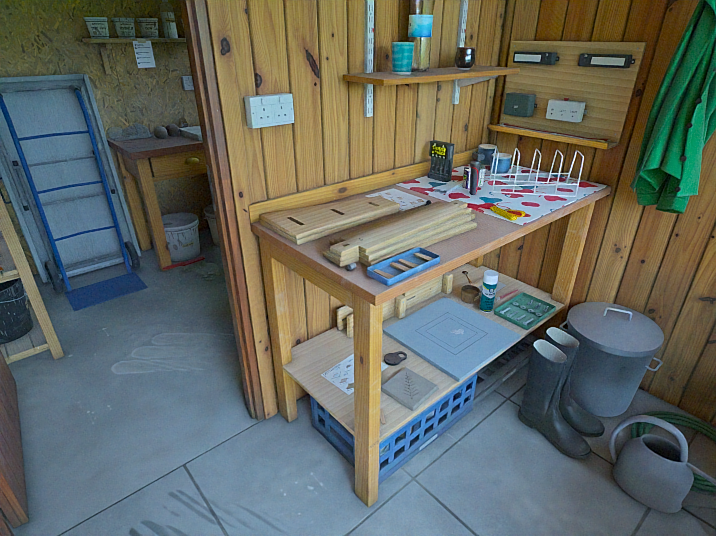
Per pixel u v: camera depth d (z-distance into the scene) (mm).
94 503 1507
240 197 1398
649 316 1869
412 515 1471
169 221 3068
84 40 2629
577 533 1418
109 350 2235
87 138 2806
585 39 1729
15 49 2492
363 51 1521
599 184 1817
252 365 1697
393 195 1700
